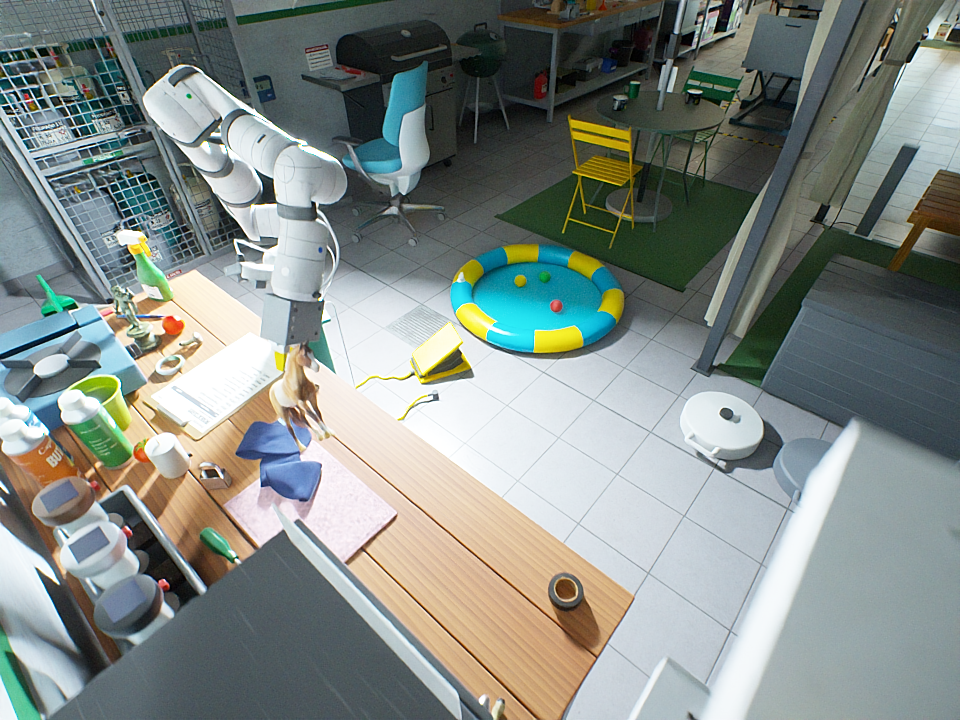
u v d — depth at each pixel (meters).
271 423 1.191
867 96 3.092
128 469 1.100
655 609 1.726
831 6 1.658
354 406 1.234
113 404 1.119
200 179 3.439
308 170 0.703
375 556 0.955
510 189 4.163
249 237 1.232
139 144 2.752
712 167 4.486
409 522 1.006
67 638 0.771
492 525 1.001
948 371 1.897
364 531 0.987
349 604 0.512
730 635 1.665
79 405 0.986
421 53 3.620
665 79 3.285
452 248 3.479
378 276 3.224
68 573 0.932
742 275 2.176
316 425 1.190
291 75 3.788
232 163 0.977
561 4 5.498
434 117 4.051
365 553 0.961
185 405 1.233
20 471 1.097
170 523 1.006
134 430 1.180
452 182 4.265
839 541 0.151
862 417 2.204
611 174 3.270
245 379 1.298
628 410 2.388
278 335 0.765
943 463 0.172
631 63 6.498
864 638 0.132
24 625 0.669
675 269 3.268
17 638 0.625
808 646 0.130
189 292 1.587
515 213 3.841
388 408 2.400
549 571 0.933
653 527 1.948
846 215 3.818
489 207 3.926
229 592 0.522
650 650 1.633
